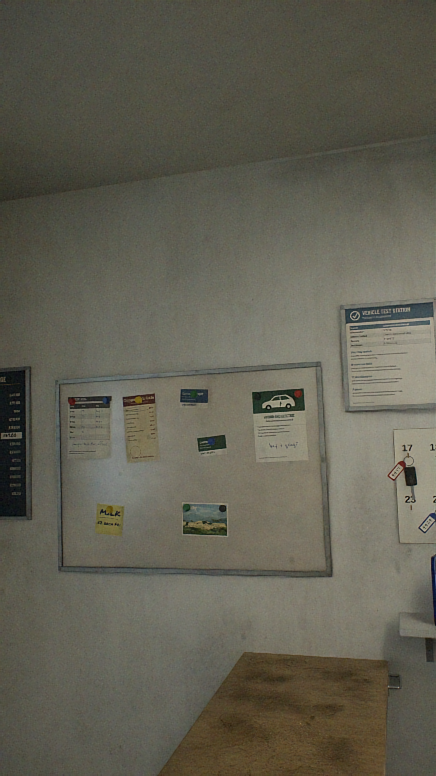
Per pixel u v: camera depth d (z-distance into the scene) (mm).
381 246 1740
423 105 1570
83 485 1927
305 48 1324
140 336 1920
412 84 1474
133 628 1860
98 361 1953
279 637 1742
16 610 1971
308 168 1812
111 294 1957
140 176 1931
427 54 1360
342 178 1783
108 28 1240
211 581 1806
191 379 1855
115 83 1429
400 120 1641
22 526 1986
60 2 1163
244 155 1812
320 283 1779
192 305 1881
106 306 1959
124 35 1263
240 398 1810
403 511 1663
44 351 2008
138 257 1940
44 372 2003
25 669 1948
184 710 1801
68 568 1915
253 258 1839
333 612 1707
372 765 1128
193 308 1879
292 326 1793
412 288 1709
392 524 1681
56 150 1743
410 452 1669
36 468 1986
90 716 1878
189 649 1809
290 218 1816
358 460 1716
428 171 1719
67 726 1896
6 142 1688
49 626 1936
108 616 1885
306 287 1789
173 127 1637
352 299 1751
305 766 1133
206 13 1206
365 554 1694
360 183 1768
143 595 1859
